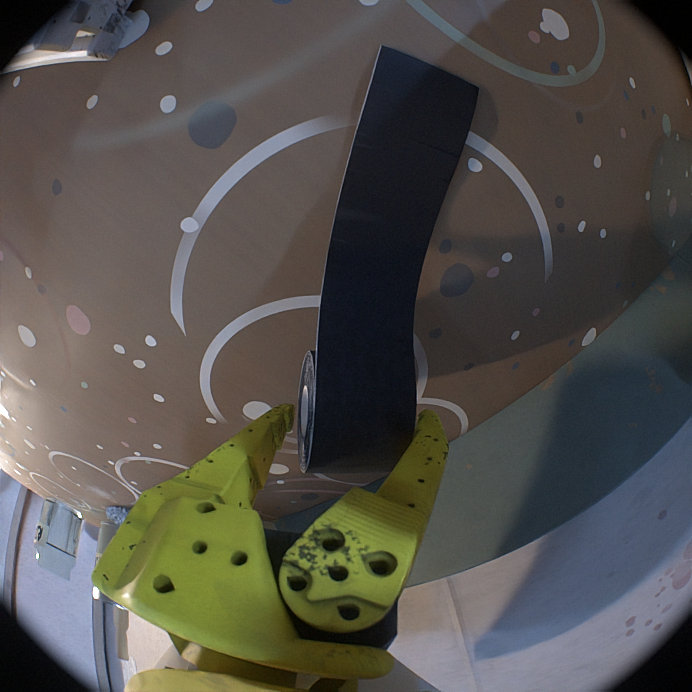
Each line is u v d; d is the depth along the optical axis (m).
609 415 0.121
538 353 0.148
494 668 0.076
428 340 0.127
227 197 0.078
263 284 0.099
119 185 0.065
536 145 0.076
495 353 0.140
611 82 0.051
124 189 0.067
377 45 0.054
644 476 0.096
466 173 0.083
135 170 0.064
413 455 0.083
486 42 0.051
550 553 0.113
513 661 0.073
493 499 0.145
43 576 0.332
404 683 0.050
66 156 0.050
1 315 0.073
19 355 0.090
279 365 0.123
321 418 0.086
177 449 0.155
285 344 0.117
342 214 0.086
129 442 0.147
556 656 0.058
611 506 0.103
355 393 0.090
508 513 0.134
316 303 0.107
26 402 0.112
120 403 0.124
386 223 0.090
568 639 0.063
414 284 0.101
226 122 0.063
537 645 0.073
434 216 0.091
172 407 0.131
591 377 0.141
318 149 0.074
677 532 0.056
